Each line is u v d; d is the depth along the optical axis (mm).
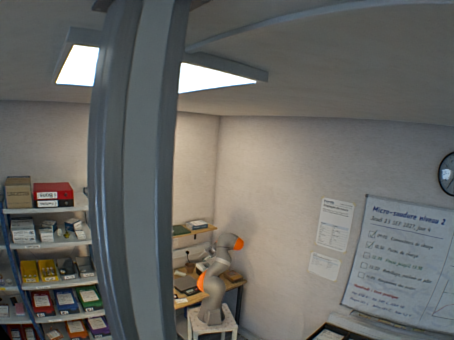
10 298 1325
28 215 1640
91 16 371
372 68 593
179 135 2664
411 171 1535
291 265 2274
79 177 1985
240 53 628
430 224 1389
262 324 2502
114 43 266
